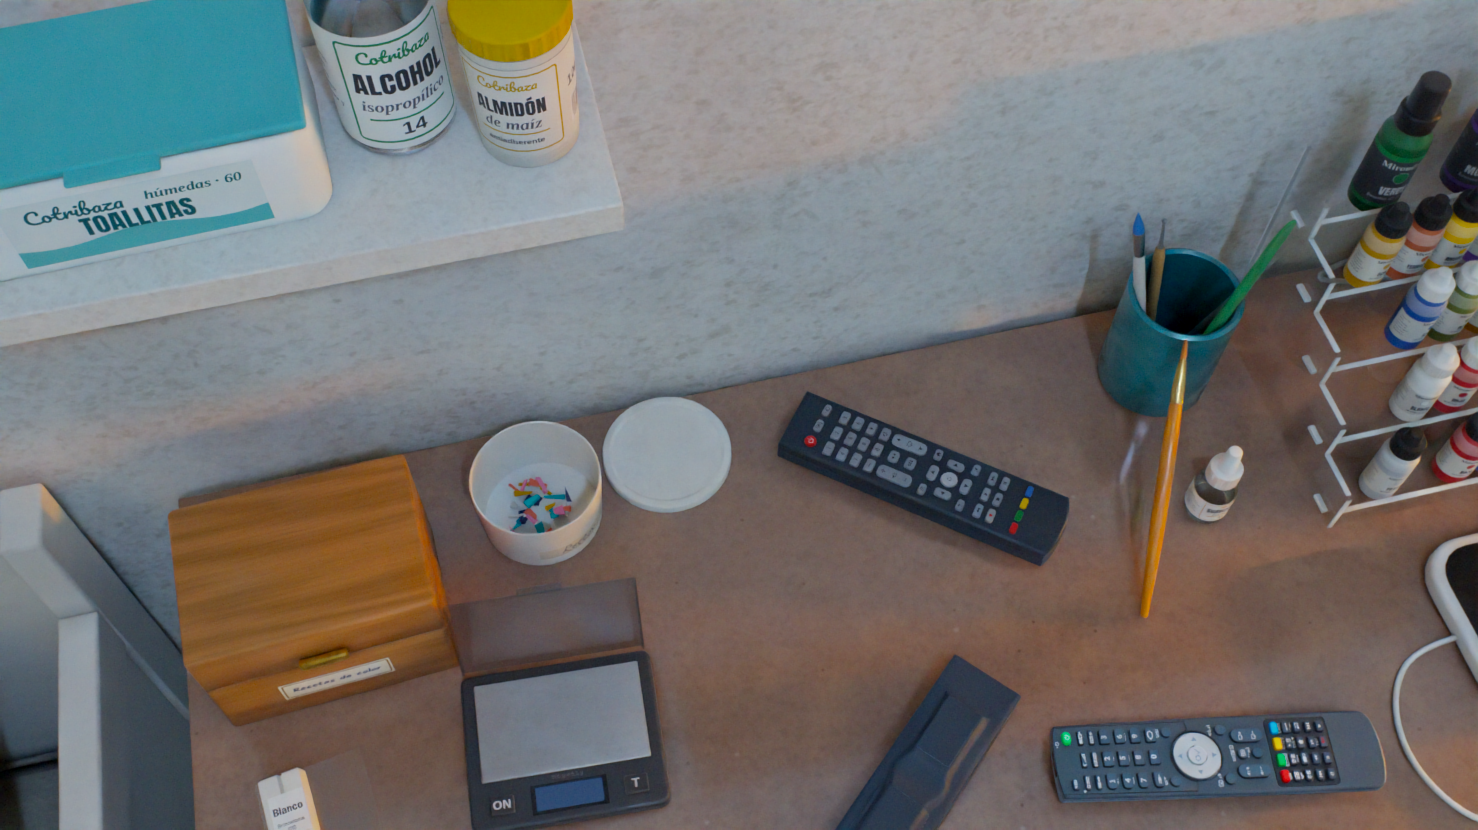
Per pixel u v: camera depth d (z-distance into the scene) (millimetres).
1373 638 987
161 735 1144
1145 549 1022
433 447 1063
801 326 1070
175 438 1001
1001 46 871
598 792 917
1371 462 1013
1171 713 959
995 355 1107
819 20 817
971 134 932
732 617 994
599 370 1055
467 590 1004
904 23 835
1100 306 1147
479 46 634
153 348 916
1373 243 958
